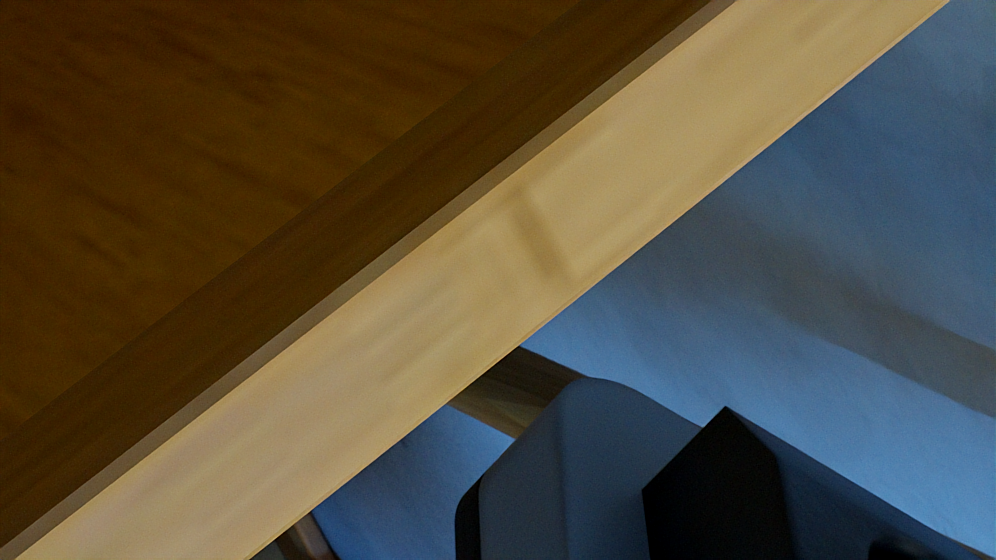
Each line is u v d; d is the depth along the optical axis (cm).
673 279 67.1
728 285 64.1
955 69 48.1
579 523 9.1
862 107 52.2
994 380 54.4
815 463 9.4
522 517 9.3
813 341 61.5
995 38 46.1
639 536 9.3
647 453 9.8
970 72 47.6
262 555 136.1
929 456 59.6
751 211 60.2
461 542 9.7
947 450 58.5
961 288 53.2
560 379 61.4
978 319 53.3
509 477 9.6
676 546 9.1
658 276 67.9
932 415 58.1
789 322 62.1
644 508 9.4
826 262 58.2
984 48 46.7
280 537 133.8
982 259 51.6
